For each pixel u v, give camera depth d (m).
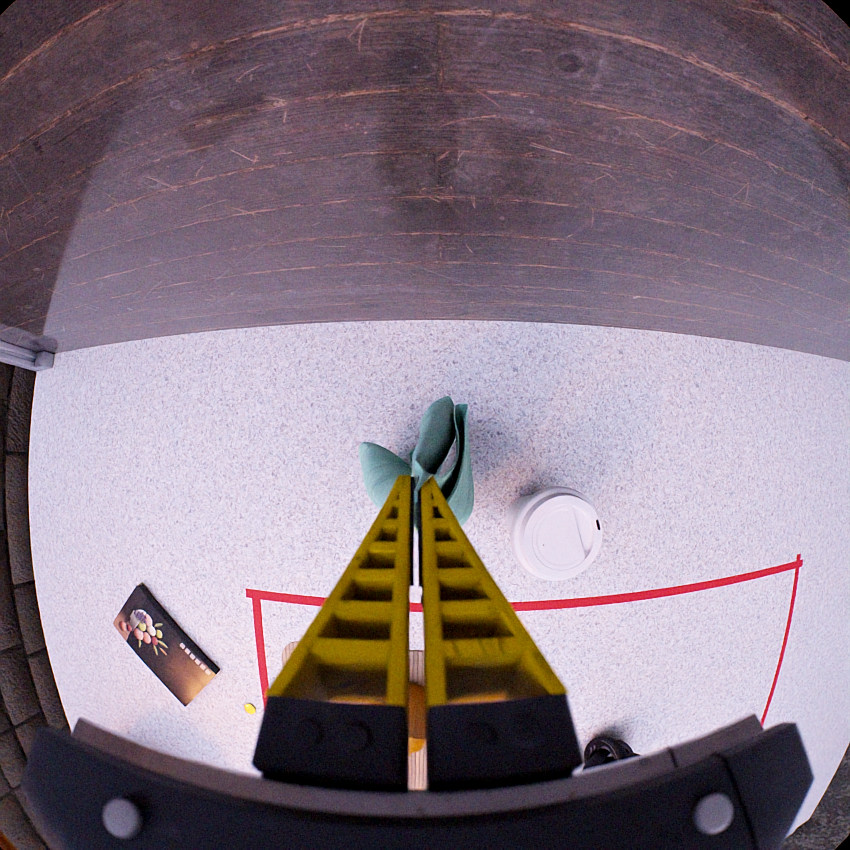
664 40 0.089
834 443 0.434
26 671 0.711
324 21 0.100
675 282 0.321
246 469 0.463
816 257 0.209
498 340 0.467
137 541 0.459
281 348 0.476
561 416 0.456
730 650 0.414
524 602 0.437
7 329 0.353
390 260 0.324
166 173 0.180
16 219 0.165
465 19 0.101
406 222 0.266
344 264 0.329
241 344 0.479
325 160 0.194
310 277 0.351
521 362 0.464
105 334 0.445
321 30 0.104
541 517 0.323
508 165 0.198
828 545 0.418
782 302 0.309
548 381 0.461
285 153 0.184
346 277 0.355
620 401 0.455
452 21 0.102
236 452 0.466
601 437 0.452
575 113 0.149
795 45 0.056
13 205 0.150
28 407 0.904
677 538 0.436
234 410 0.471
